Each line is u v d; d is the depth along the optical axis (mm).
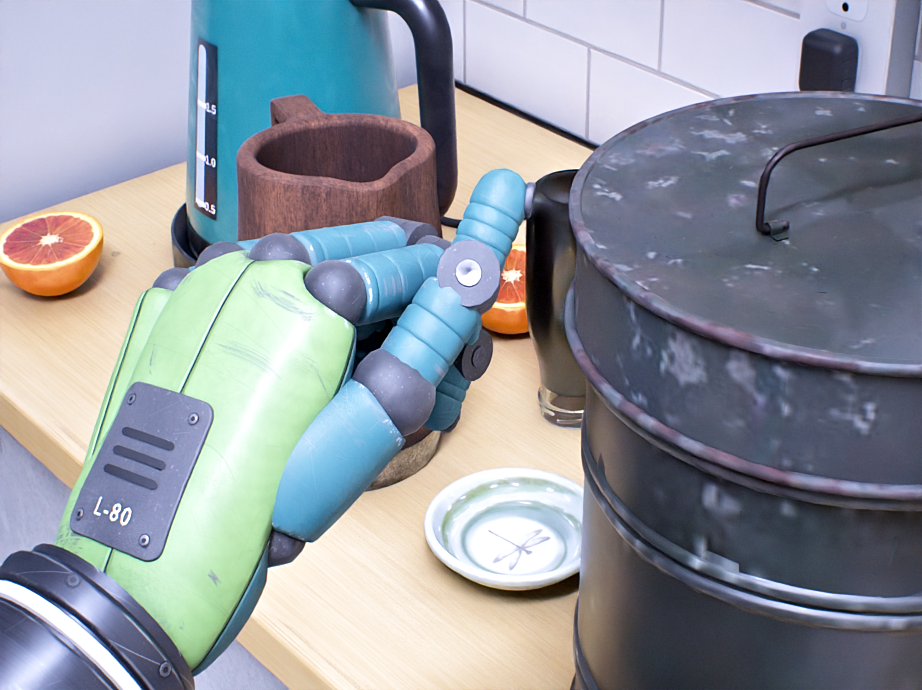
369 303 440
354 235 465
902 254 639
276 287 434
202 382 429
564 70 1350
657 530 656
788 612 632
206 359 432
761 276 624
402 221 486
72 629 401
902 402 578
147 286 1152
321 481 426
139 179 1296
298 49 1061
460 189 1281
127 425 436
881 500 596
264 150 925
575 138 1380
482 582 850
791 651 641
